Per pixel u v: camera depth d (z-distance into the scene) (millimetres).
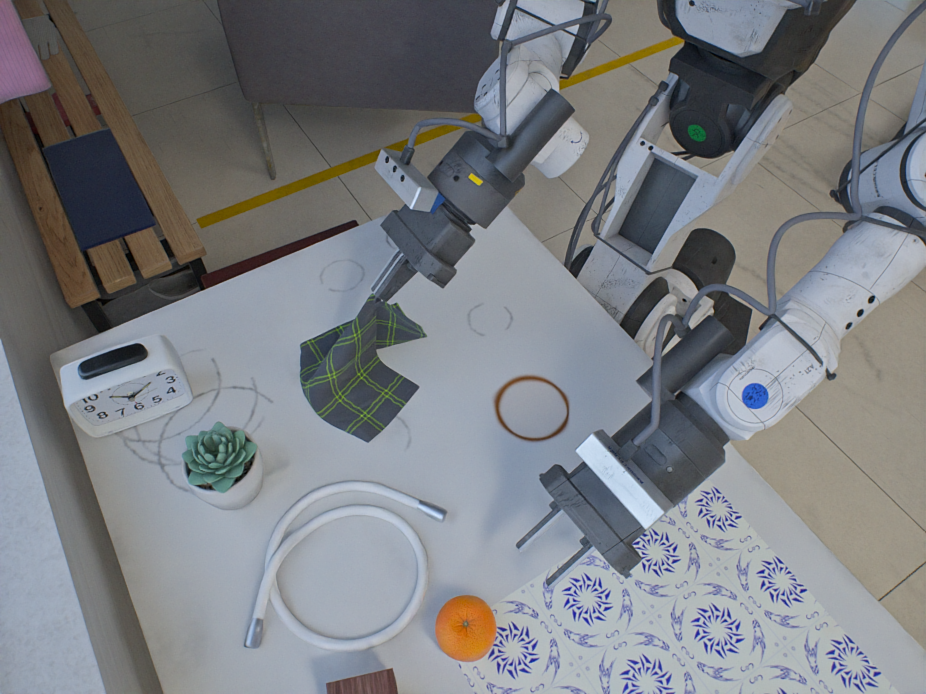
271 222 2103
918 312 1929
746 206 2167
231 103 2439
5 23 972
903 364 1827
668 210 1108
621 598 749
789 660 715
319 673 704
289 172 2234
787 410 621
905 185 613
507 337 951
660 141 2345
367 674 647
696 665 711
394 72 1852
